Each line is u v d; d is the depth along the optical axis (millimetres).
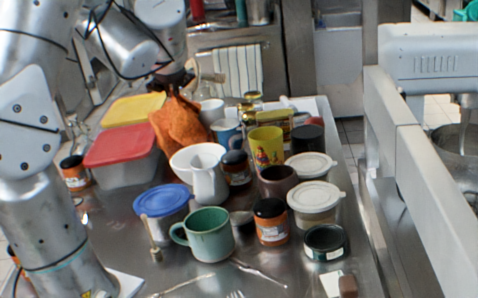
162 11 820
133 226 1034
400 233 1048
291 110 1280
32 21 500
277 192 1003
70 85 3490
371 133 1072
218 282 894
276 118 1246
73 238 736
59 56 552
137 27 840
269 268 922
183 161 1162
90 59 3703
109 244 988
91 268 790
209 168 1012
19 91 517
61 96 3310
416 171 652
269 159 1083
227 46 2317
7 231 666
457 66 1220
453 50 1189
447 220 550
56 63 552
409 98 1288
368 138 1079
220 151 1167
